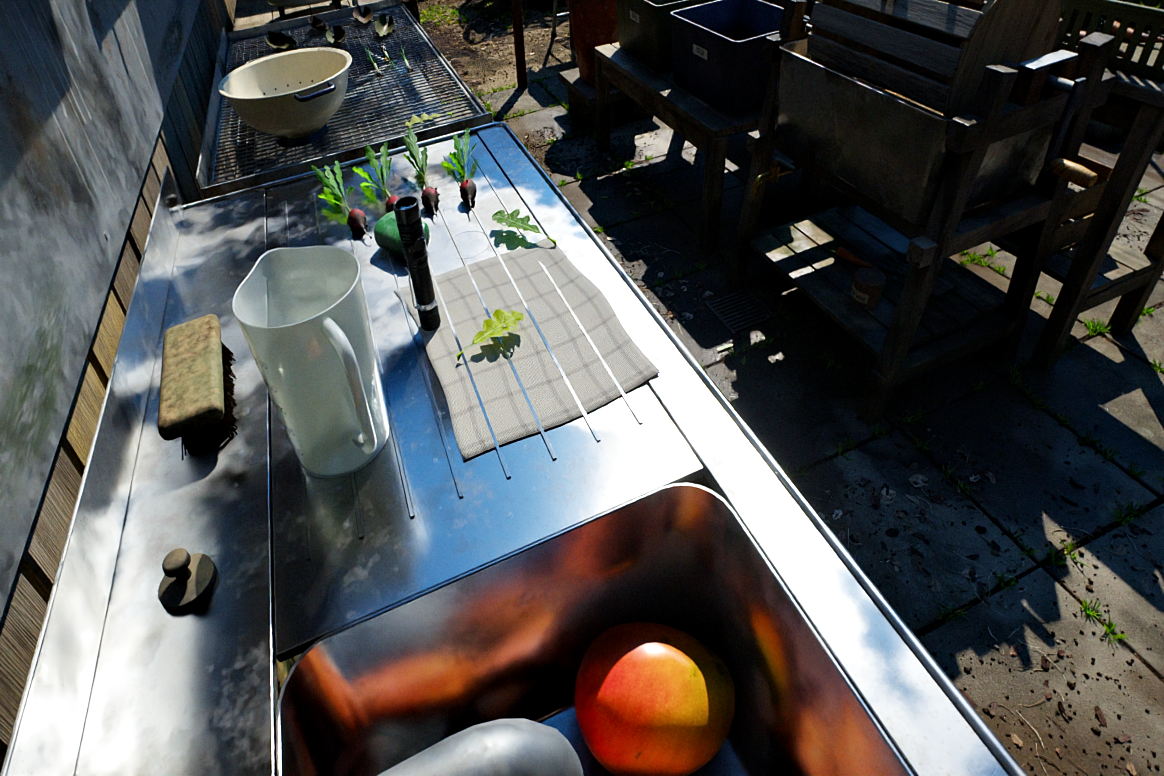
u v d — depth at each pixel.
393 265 0.848
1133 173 1.603
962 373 1.957
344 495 0.576
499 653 0.561
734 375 2.045
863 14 1.900
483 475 0.578
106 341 0.720
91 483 0.533
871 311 1.933
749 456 0.563
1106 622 1.388
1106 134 2.874
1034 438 1.756
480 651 0.550
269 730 0.432
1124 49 1.691
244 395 0.685
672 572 0.599
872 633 0.441
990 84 1.396
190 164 1.322
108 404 0.599
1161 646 1.341
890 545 1.564
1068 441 1.738
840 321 1.922
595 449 0.588
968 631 1.397
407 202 0.676
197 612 0.502
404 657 0.518
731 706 0.530
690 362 0.653
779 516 0.516
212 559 0.537
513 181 0.991
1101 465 1.674
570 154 3.347
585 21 3.289
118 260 0.815
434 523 0.545
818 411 1.901
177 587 0.509
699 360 2.112
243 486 0.592
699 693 0.521
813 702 0.460
